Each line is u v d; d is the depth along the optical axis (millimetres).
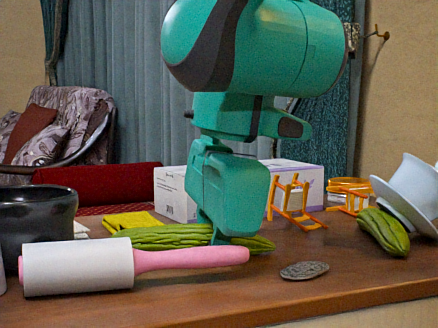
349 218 973
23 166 3144
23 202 673
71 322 567
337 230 898
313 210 1020
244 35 571
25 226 679
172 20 592
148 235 758
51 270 614
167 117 2903
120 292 645
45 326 558
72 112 3450
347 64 1687
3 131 4337
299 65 613
